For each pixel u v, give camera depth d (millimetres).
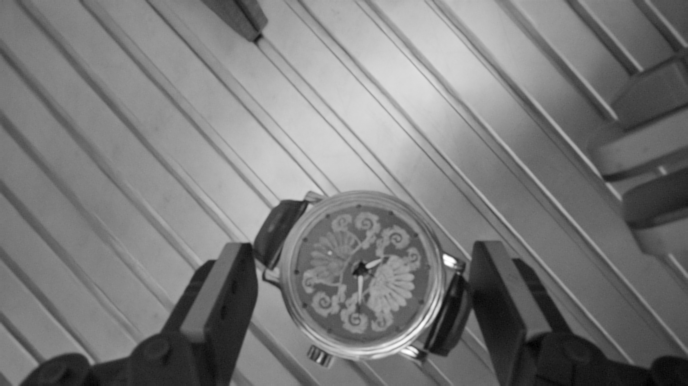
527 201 297
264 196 314
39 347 312
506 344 91
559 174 296
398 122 299
